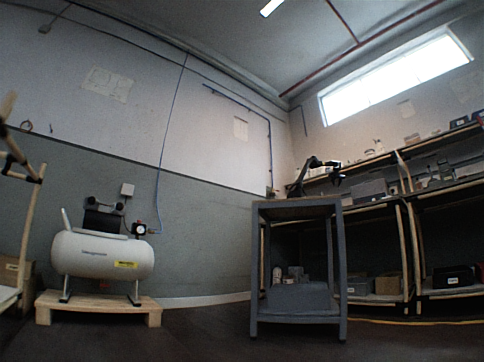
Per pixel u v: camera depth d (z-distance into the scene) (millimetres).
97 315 916
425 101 1518
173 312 1241
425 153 1439
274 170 2530
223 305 1543
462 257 1050
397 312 972
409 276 1216
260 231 2115
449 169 896
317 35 2029
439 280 802
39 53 1069
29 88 1010
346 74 2350
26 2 955
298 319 826
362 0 1492
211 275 1631
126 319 962
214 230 1772
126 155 1440
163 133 1691
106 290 1107
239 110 2412
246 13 1845
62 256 779
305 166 1375
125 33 1640
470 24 1020
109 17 1546
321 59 2364
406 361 447
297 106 2959
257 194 2227
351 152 2166
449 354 374
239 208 2017
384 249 1638
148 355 616
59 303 696
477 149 1079
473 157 1106
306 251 2357
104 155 1329
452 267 924
